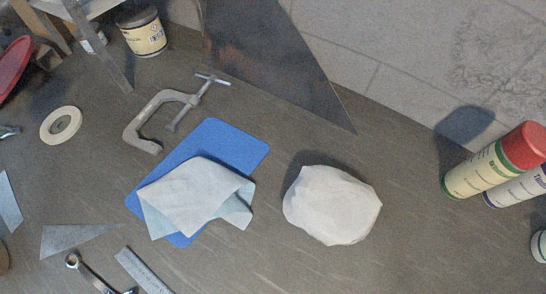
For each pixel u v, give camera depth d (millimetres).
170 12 666
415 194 397
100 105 518
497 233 348
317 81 443
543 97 269
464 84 355
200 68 567
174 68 571
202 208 383
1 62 585
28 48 514
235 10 443
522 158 236
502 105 331
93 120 495
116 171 431
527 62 254
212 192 383
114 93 535
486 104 352
